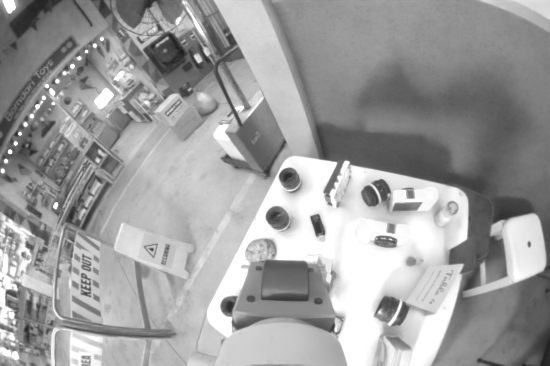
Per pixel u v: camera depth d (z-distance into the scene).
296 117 0.939
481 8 0.151
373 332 0.298
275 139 1.495
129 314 1.309
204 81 3.769
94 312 0.646
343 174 0.473
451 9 0.225
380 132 0.798
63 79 2.549
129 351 1.060
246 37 0.635
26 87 1.041
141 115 3.808
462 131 0.507
